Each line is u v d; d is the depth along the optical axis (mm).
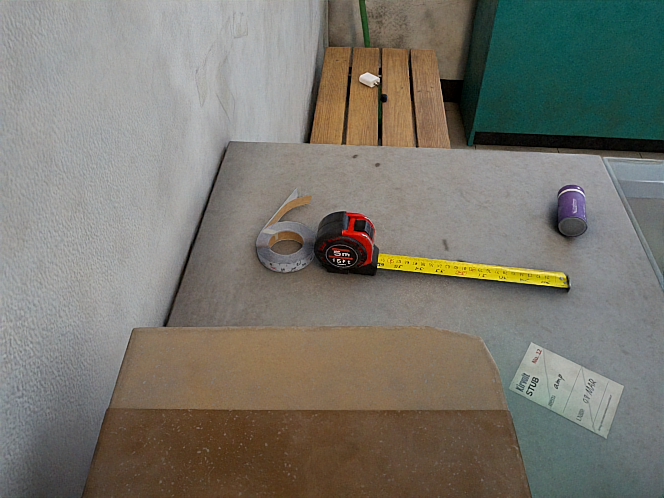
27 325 262
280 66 1012
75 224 304
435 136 1424
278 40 974
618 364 418
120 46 349
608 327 443
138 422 258
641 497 347
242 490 235
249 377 276
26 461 264
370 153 612
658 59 1834
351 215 465
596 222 532
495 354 425
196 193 530
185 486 236
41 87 264
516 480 237
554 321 447
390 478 239
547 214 540
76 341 310
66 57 285
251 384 273
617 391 401
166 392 270
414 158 605
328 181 577
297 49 1247
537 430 381
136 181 386
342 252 460
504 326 444
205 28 531
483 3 1962
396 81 1628
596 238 516
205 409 262
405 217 537
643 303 460
